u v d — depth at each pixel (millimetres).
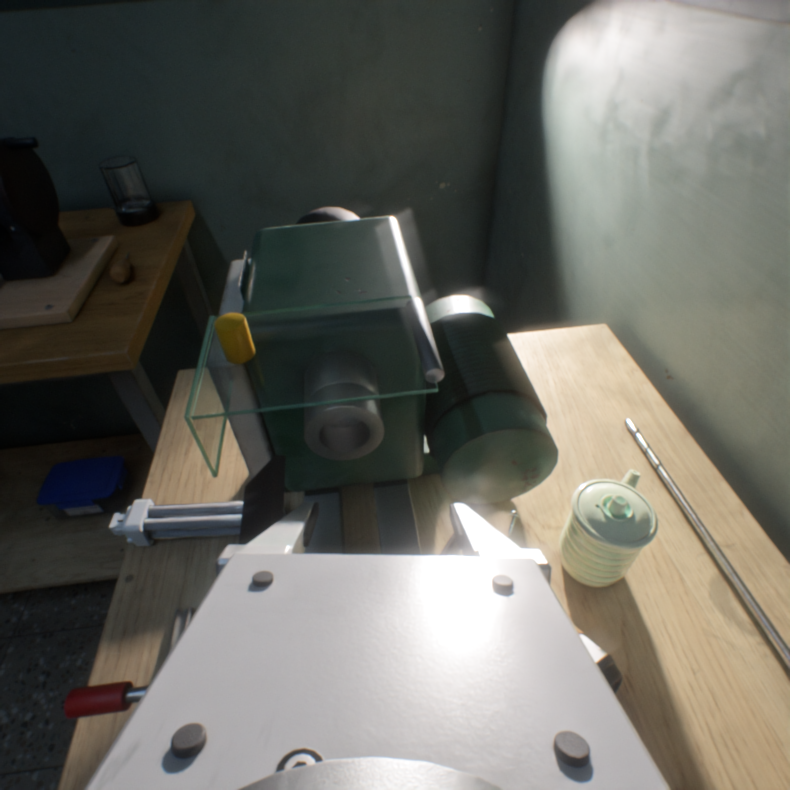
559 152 806
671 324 573
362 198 1141
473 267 1302
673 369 579
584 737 89
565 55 751
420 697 97
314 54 939
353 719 92
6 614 1296
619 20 608
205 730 87
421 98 1012
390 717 92
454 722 91
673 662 372
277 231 383
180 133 1006
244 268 345
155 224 994
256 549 168
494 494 384
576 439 534
